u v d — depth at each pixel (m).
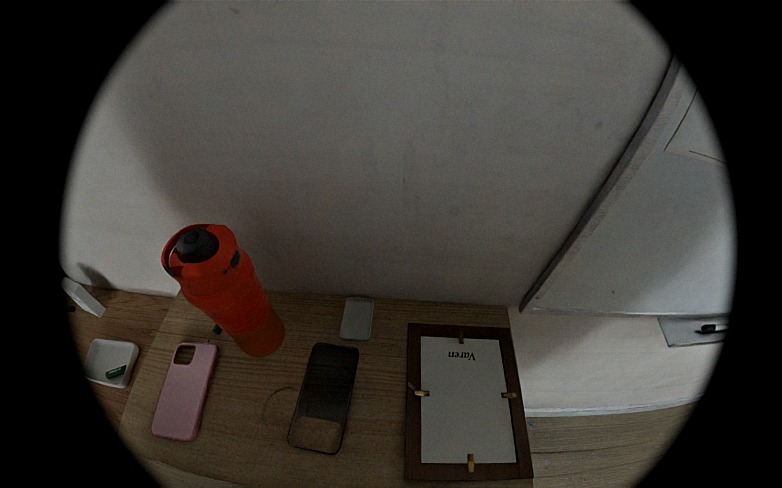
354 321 0.503
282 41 0.229
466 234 0.398
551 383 0.917
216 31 0.221
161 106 0.273
